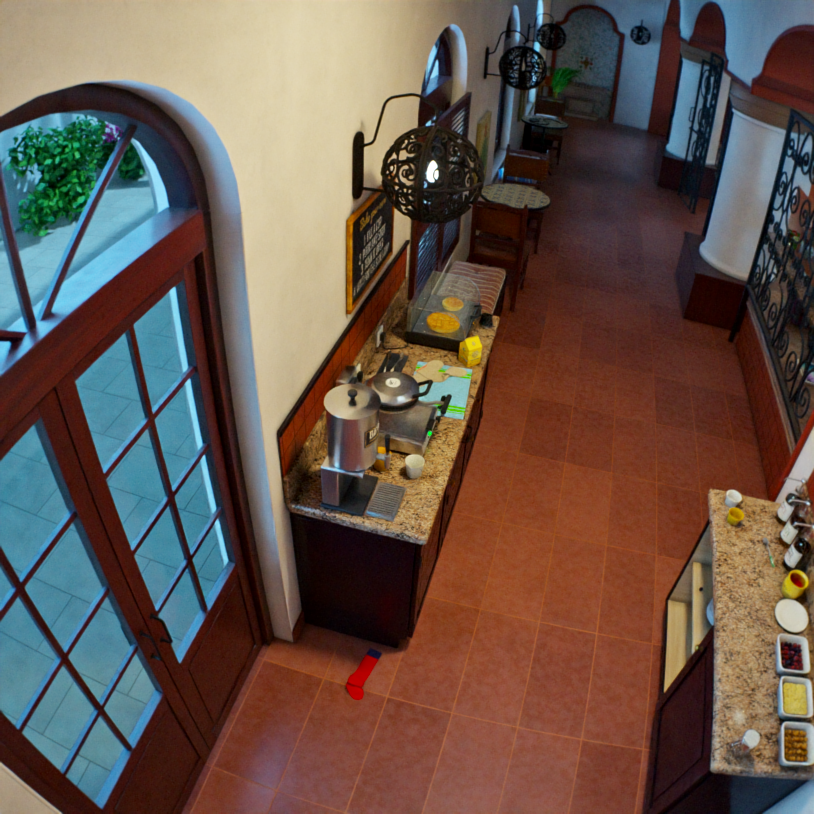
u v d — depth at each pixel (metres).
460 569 3.510
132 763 1.909
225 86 1.464
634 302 5.884
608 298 5.904
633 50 10.673
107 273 1.404
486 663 3.064
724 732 1.849
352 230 2.638
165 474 1.920
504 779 2.590
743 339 5.211
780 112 4.333
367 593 2.888
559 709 2.864
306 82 1.903
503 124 7.569
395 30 2.588
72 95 1.084
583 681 2.980
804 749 1.728
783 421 3.905
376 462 2.741
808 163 3.770
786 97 4.063
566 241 6.843
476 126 5.155
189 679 2.317
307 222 2.219
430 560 3.092
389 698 2.903
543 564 3.547
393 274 3.502
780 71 3.751
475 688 2.955
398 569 2.716
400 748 2.705
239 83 1.523
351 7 2.059
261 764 2.600
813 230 3.618
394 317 3.674
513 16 6.518
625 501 3.930
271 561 2.717
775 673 2.010
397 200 2.437
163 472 1.906
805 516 2.365
